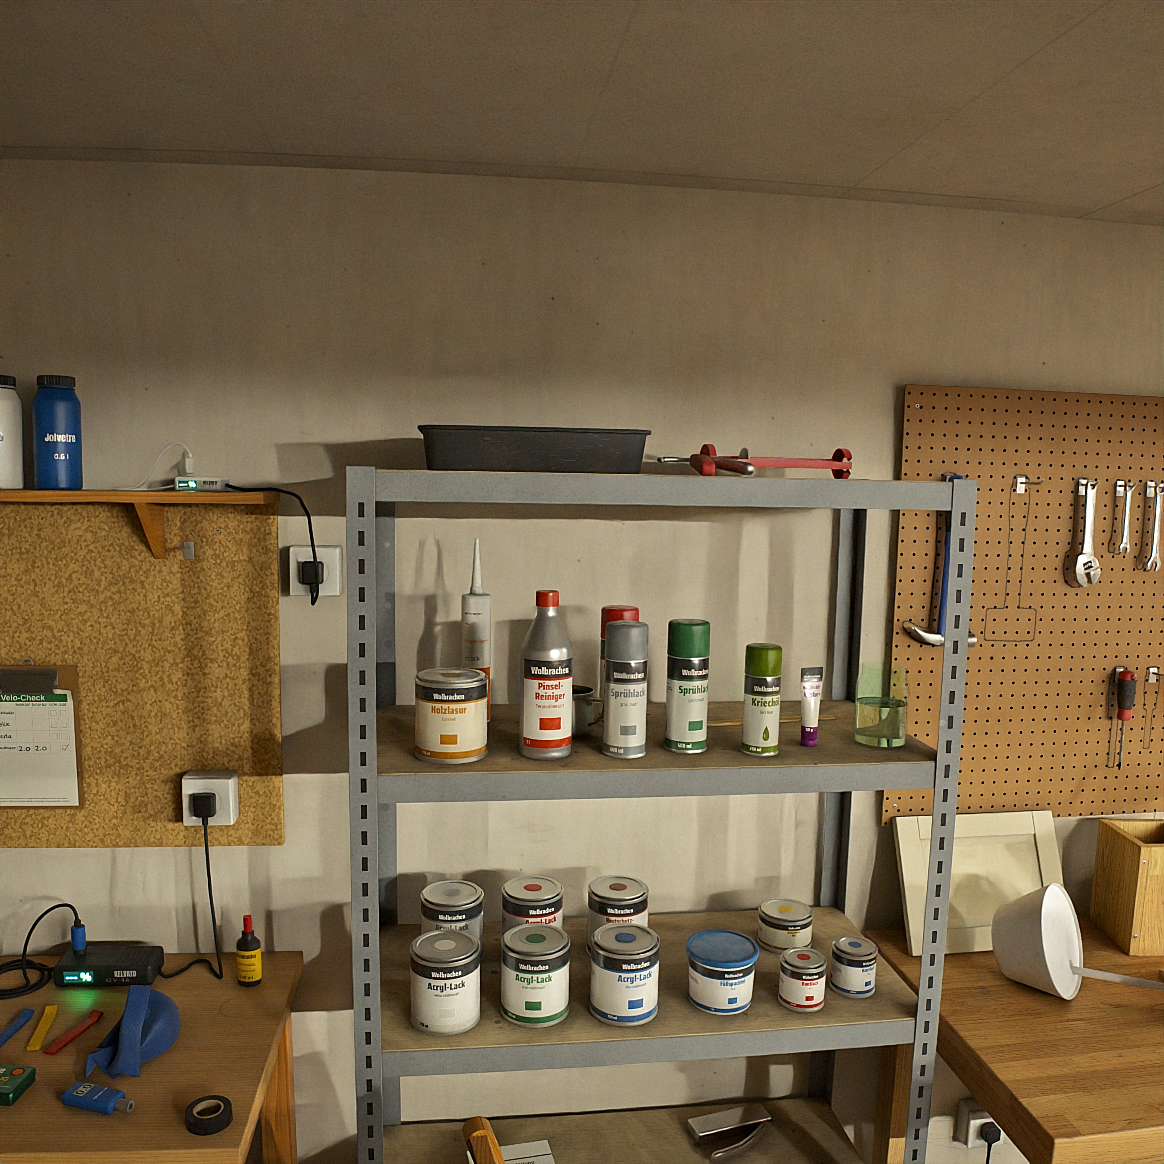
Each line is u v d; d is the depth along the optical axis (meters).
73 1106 1.293
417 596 1.742
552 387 1.732
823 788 1.414
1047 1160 1.280
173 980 1.654
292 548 1.656
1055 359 1.851
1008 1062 1.453
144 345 1.634
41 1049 1.429
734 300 1.758
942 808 1.440
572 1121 1.846
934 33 1.091
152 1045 1.430
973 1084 1.602
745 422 1.785
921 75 1.209
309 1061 1.811
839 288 1.780
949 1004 1.626
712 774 1.389
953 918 1.822
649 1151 1.762
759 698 1.441
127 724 1.665
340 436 1.694
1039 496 1.851
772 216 1.750
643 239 1.724
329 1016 1.806
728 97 1.306
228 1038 1.486
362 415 1.695
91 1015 1.517
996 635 1.871
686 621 1.466
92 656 1.644
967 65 1.172
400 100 1.336
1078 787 1.932
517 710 1.712
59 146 1.515
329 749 1.751
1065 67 1.162
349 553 1.287
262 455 1.680
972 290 1.814
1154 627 1.916
